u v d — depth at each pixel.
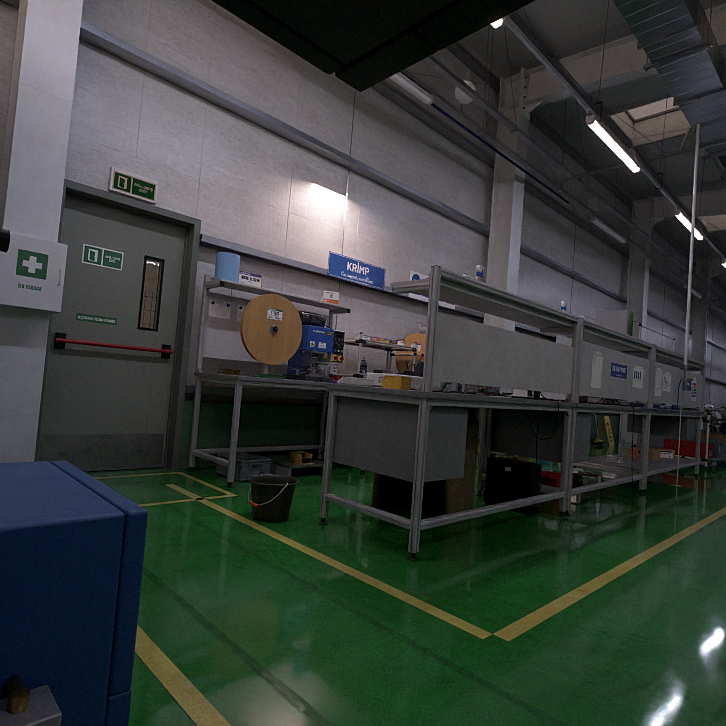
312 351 4.486
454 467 2.846
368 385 3.084
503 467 3.894
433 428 2.702
